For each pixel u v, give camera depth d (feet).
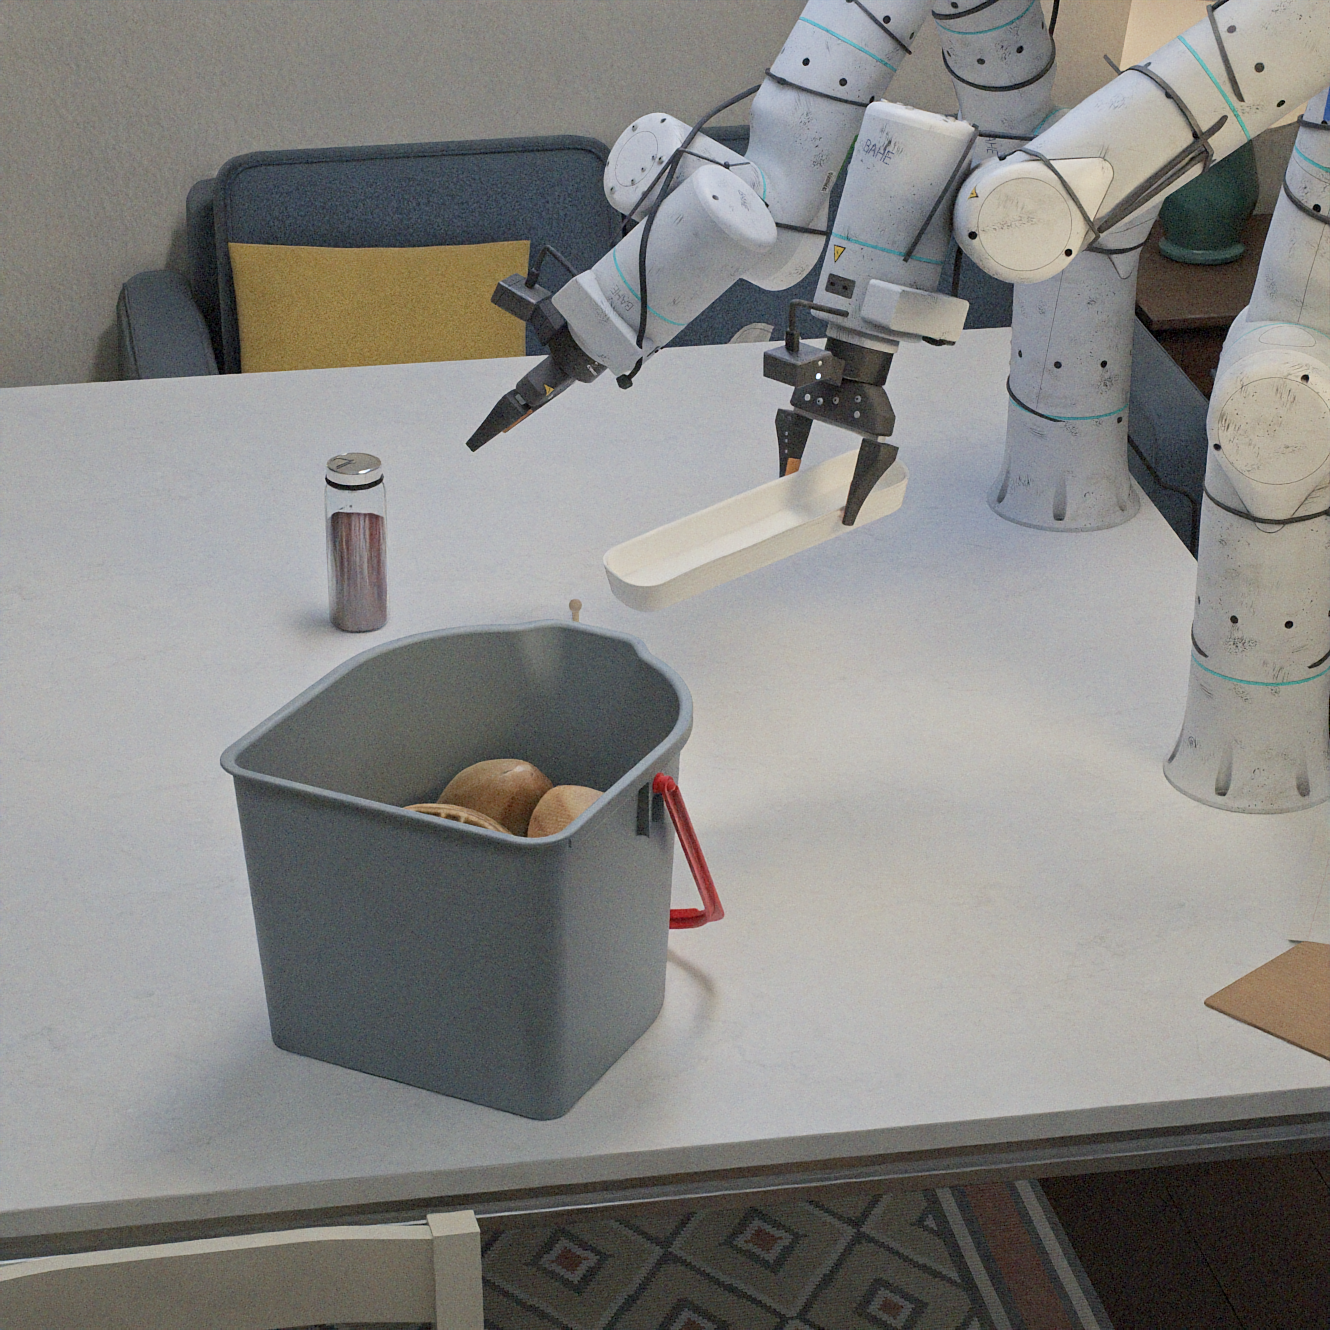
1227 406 10.542
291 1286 8.812
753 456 13.474
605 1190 9.502
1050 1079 9.734
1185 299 17.322
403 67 17.392
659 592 10.387
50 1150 9.420
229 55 17.218
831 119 11.581
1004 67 12.233
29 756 11.352
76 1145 9.441
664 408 13.883
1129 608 12.326
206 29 17.146
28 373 17.705
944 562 12.651
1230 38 10.036
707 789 11.174
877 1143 9.544
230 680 11.824
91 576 12.527
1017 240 10.075
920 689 11.782
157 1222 9.272
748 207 11.270
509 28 17.403
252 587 12.453
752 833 10.928
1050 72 12.357
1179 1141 9.785
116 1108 9.595
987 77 12.266
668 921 9.943
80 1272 8.679
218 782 11.204
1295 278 10.652
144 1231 9.315
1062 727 11.548
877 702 11.699
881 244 10.468
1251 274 17.626
